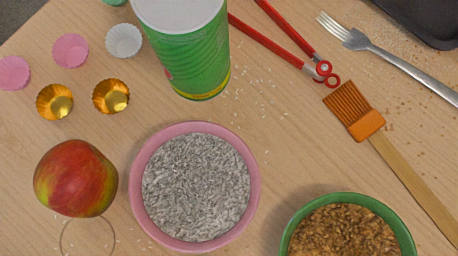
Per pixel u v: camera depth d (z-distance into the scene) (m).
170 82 0.458
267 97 0.484
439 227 0.447
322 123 0.477
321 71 0.456
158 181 0.431
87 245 0.463
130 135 0.483
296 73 0.488
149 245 0.461
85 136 0.485
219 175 0.434
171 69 0.396
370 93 0.480
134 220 0.466
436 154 0.466
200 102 0.486
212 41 0.348
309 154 0.471
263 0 0.479
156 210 0.428
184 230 0.424
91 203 0.414
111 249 0.461
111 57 0.500
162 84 0.492
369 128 0.461
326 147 0.472
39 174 0.410
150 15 0.318
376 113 0.464
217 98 0.486
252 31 0.474
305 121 0.478
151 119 0.485
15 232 0.469
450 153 0.465
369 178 0.464
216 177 0.434
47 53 0.504
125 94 0.490
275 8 0.503
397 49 0.488
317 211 0.422
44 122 0.489
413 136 0.470
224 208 0.425
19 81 0.499
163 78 0.493
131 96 0.491
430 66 0.483
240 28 0.485
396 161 0.458
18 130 0.489
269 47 0.480
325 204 0.422
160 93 0.490
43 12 0.514
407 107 0.476
